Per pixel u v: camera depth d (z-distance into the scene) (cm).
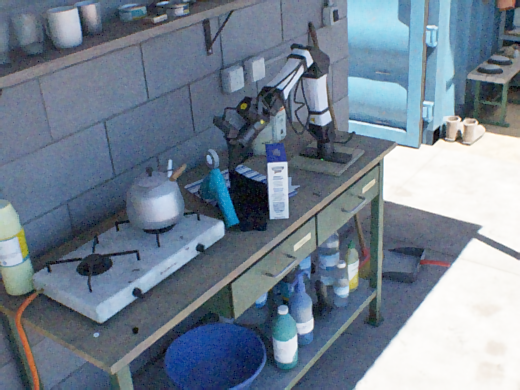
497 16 514.1
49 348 204.8
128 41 173.2
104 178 207.2
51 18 161.0
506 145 451.0
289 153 248.0
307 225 214.7
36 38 175.0
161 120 222.2
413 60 427.3
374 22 434.2
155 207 179.1
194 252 182.6
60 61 157.0
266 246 190.5
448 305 297.4
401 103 447.1
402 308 298.0
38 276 170.9
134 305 168.1
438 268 324.3
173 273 180.2
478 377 255.2
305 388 257.2
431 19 418.5
